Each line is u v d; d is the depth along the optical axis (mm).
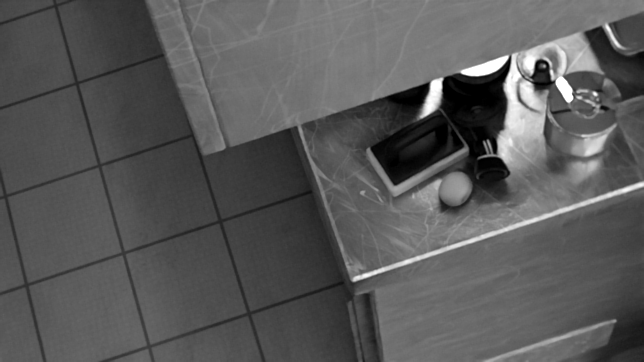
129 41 2955
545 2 584
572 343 2250
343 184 1729
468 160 1722
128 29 2968
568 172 1700
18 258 2778
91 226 2787
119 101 2898
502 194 1698
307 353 2624
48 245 2782
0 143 2891
